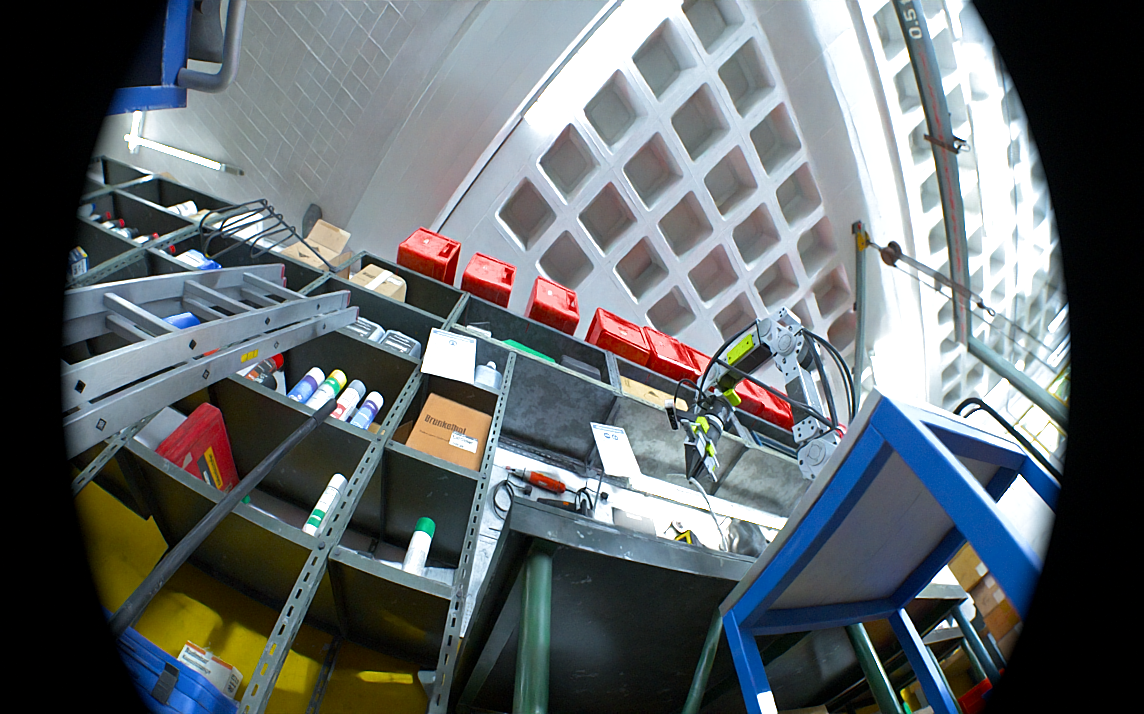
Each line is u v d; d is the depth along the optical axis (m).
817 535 0.321
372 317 1.674
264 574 0.830
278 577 0.829
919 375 3.429
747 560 0.563
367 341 1.317
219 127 2.007
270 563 0.795
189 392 0.583
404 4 1.802
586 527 0.490
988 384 3.819
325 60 1.910
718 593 0.610
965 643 1.053
